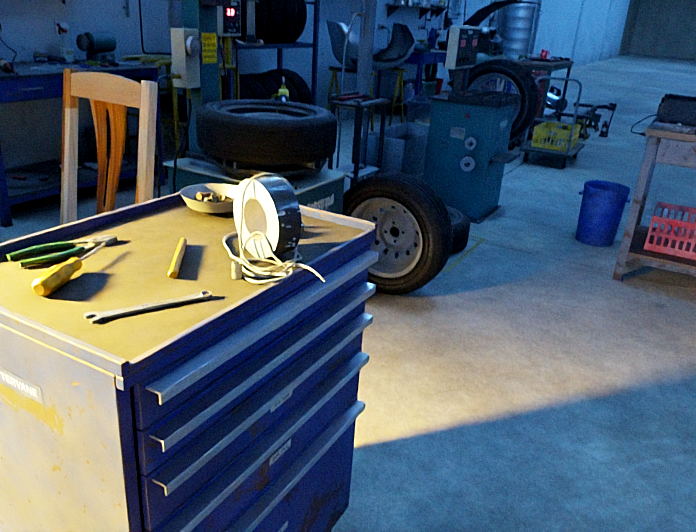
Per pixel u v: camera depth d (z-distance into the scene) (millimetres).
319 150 2635
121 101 2084
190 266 1060
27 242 1086
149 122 2042
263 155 2527
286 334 1066
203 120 2587
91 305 906
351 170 4220
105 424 793
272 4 5107
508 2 4480
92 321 855
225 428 948
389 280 3046
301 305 1034
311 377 1195
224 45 4641
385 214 3104
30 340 818
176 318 885
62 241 1127
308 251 1162
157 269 1039
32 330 808
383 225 3105
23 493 974
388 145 4747
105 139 2190
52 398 837
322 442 1281
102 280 986
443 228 2849
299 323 1102
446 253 2927
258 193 1063
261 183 1053
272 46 5404
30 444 910
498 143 4279
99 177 2232
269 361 993
